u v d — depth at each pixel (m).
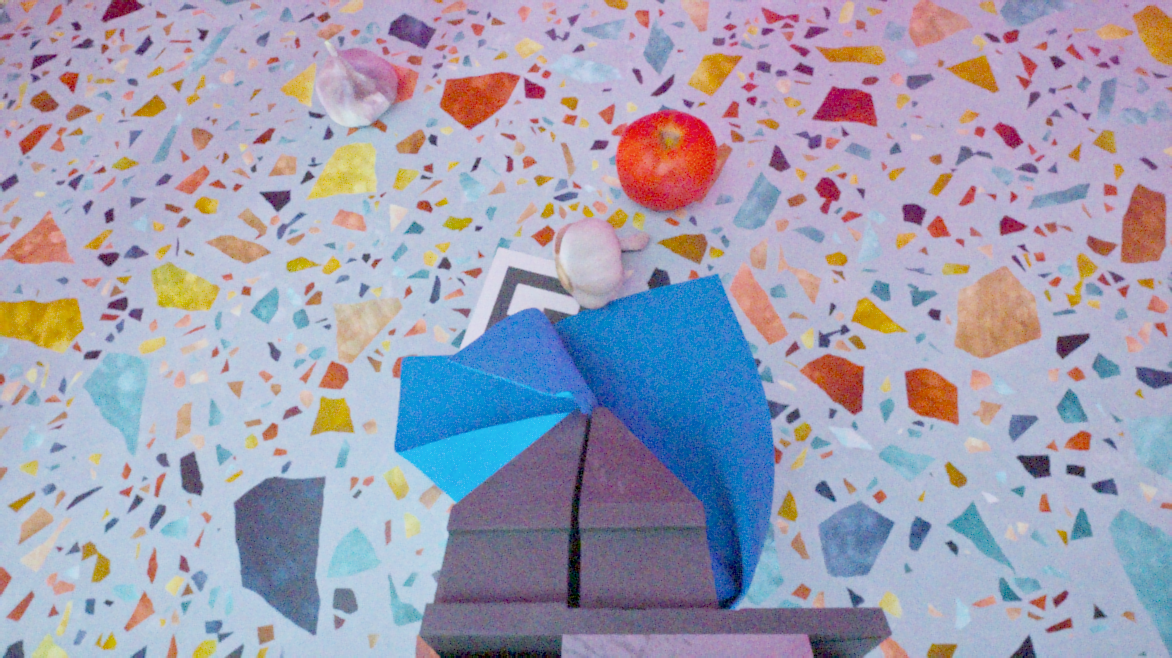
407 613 0.275
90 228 0.366
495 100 0.376
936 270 0.312
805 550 0.271
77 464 0.313
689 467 0.286
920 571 0.264
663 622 0.081
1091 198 0.320
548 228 0.340
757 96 0.360
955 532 0.268
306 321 0.332
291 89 0.392
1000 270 0.310
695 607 0.085
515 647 0.086
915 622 0.257
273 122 0.384
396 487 0.295
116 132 0.392
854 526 0.272
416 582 0.279
